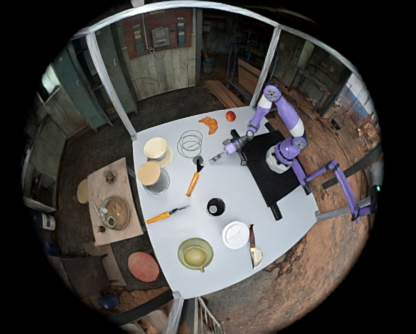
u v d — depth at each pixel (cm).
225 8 19.0
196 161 60.9
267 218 49.6
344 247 72.3
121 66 100.4
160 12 65.6
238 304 66.8
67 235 80.3
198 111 179.1
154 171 44.3
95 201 70.4
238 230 35.5
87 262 50.5
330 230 95.8
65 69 45.8
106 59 77.6
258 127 49.5
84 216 100.3
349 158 162.1
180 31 104.2
